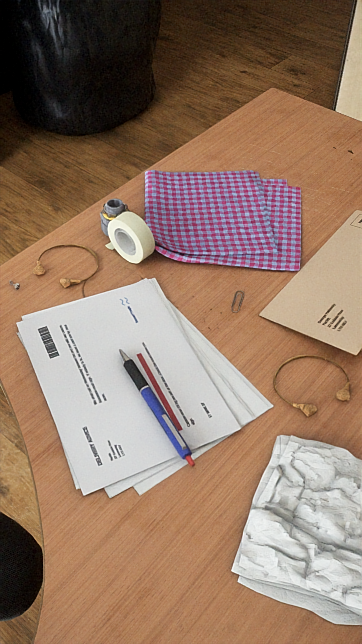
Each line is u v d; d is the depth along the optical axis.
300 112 0.903
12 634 1.110
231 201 0.757
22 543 0.521
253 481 0.514
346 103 1.808
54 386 0.575
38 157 2.111
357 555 0.456
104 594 0.455
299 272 0.677
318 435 0.543
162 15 2.875
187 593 0.455
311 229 0.728
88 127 2.137
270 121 0.887
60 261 0.694
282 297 0.651
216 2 2.970
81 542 0.481
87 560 0.471
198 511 0.497
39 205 1.935
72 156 2.113
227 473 0.519
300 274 0.675
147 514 0.495
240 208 0.748
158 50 2.637
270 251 0.693
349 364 0.594
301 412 0.559
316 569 0.456
